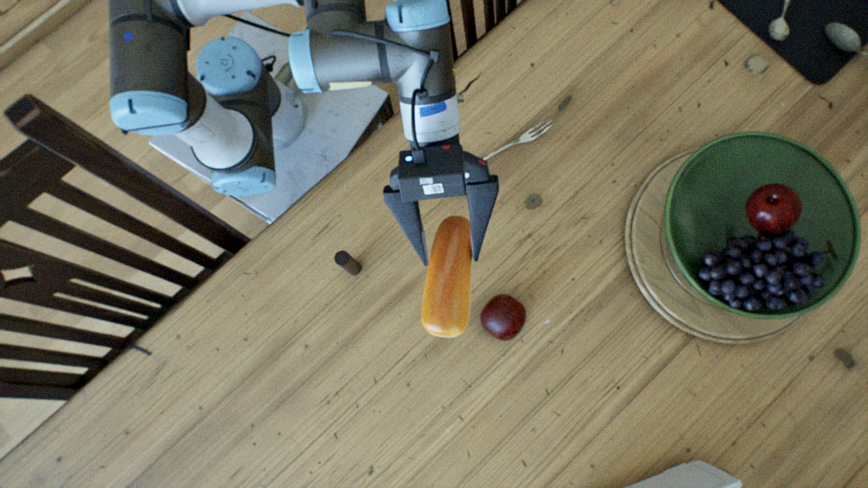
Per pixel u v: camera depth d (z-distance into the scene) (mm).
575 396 895
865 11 1000
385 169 964
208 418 895
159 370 909
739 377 897
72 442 891
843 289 920
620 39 1001
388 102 1077
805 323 911
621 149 965
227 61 847
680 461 876
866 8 1001
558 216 946
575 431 886
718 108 976
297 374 905
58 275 829
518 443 883
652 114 976
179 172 1760
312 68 584
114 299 956
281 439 888
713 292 803
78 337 961
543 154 965
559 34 1004
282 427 891
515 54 998
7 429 1631
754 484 869
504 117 978
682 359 903
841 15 1000
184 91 635
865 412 886
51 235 768
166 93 611
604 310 918
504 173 960
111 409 899
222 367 909
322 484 876
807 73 981
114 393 903
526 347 909
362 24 589
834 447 878
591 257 933
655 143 966
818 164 848
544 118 976
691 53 994
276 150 1035
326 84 600
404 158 599
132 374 908
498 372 903
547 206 949
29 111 625
